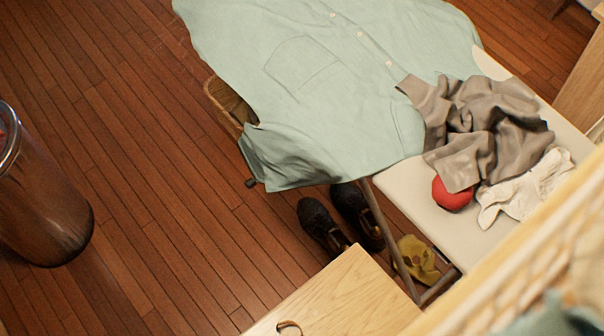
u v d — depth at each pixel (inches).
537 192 36.02
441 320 12.04
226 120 78.10
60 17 94.66
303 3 46.35
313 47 42.63
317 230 72.01
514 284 12.38
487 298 9.53
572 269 11.21
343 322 39.26
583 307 10.72
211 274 72.01
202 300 70.37
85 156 80.82
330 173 39.74
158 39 91.35
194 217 75.93
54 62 89.68
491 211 36.79
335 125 39.98
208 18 46.17
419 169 38.85
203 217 75.87
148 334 68.31
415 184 38.30
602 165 13.80
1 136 55.24
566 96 65.55
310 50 42.42
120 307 69.98
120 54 90.02
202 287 71.18
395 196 37.96
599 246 10.85
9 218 58.89
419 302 68.53
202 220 75.66
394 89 41.72
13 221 59.69
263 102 42.77
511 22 92.04
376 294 40.18
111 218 75.98
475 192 37.63
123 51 90.31
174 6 49.69
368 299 40.02
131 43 91.10
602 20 53.69
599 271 10.44
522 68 87.28
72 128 83.25
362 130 40.10
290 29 44.18
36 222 62.40
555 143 39.69
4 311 69.65
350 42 43.22
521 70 87.09
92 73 88.28
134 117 83.93
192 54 89.59
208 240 74.27
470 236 36.41
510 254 12.73
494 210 36.72
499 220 36.90
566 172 36.95
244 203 76.78
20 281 71.66
